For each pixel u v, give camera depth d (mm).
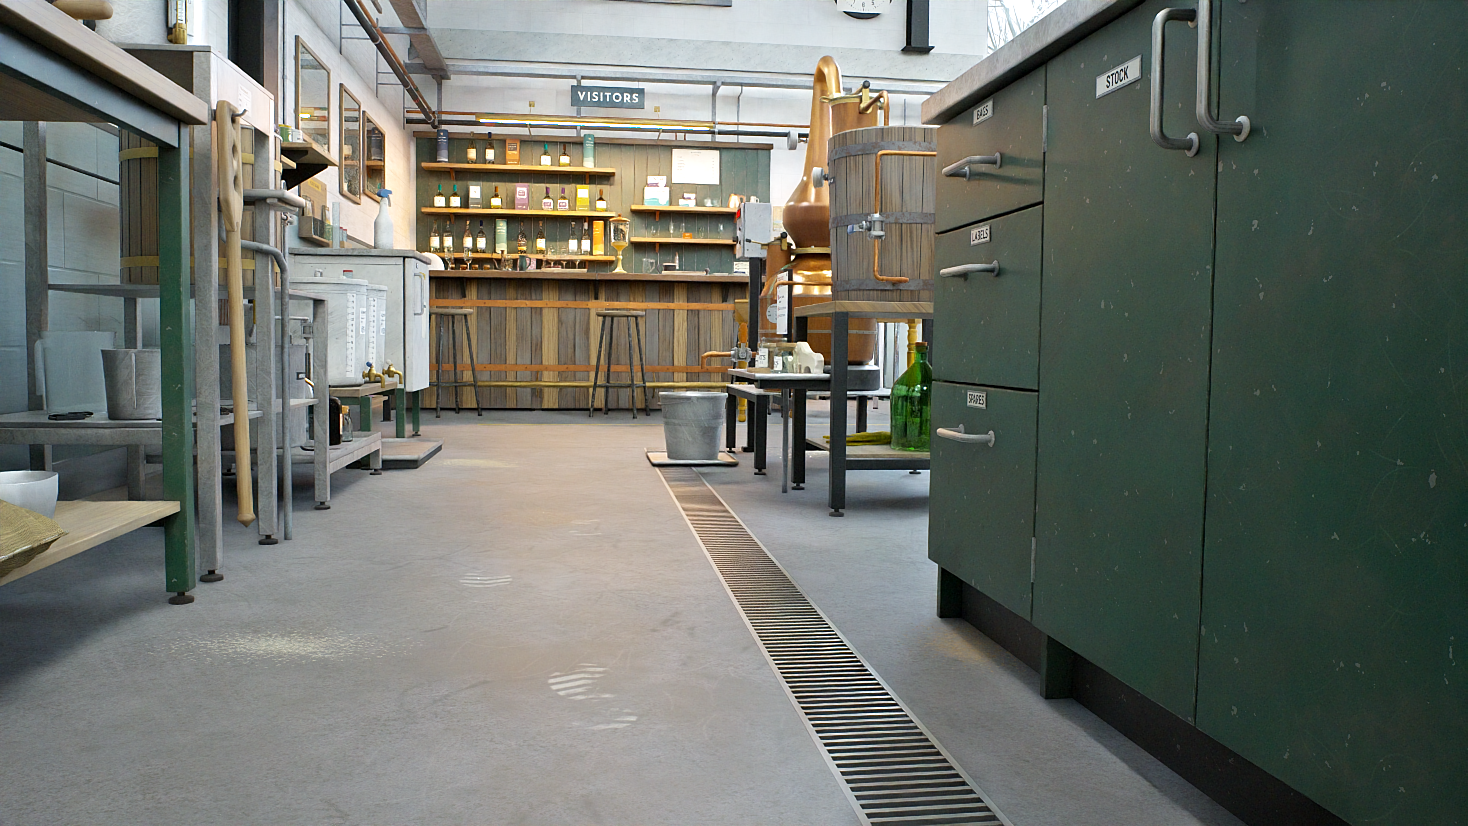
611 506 3150
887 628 1822
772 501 3291
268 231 2445
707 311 7600
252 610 1879
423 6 9111
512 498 3285
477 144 9362
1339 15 852
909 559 2417
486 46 9296
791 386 3008
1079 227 1316
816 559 2406
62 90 1433
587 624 1825
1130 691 1305
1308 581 892
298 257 4806
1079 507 1314
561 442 5147
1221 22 1017
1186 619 1076
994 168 1591
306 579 2132
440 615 1869
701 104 9629
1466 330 728
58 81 1421
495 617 1862
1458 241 734
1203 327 1049
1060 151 1368
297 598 1973
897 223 3089
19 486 1550
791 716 1383
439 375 6713
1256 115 963
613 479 3775
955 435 1624
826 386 3022
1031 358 1458
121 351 2112
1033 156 1452
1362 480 829
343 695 1437
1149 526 1150
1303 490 899
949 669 1592
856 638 1758
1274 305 939
